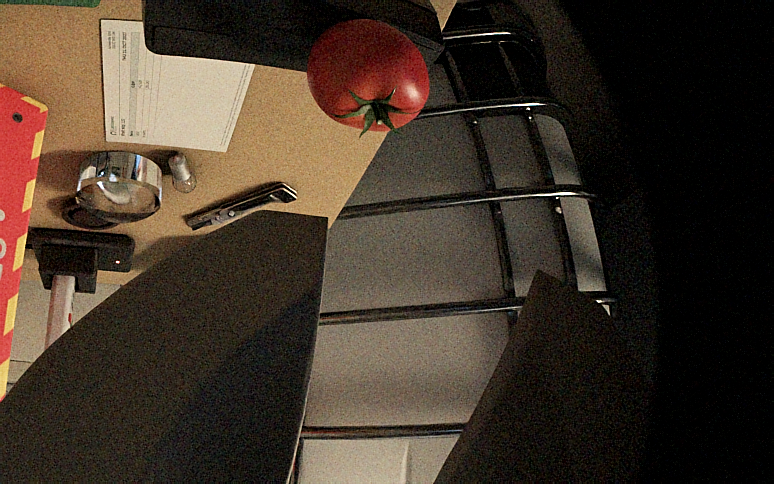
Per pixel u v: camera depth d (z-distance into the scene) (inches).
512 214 27.13
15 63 13.06
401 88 6.30
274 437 2.73
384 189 34.44
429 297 30.75
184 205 20.94
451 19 32.44
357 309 34.22
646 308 32.69
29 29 11.64
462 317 28.83
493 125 28.66
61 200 21.68
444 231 30.73
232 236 2.76
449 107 30.24
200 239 2.78
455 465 2.62
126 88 13.80
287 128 14.58
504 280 26.54
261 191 18.64
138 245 25.85
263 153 16.24
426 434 27.78
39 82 13.90
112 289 35.42
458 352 28.57
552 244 24.64
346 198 18.14
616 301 20.17
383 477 30.10
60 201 21.78
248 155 16.53
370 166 35.51
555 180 24.78
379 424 31.24
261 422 2.45
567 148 24.82
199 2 7.45
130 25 11.19
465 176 30.05
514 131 27.35
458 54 32.89
